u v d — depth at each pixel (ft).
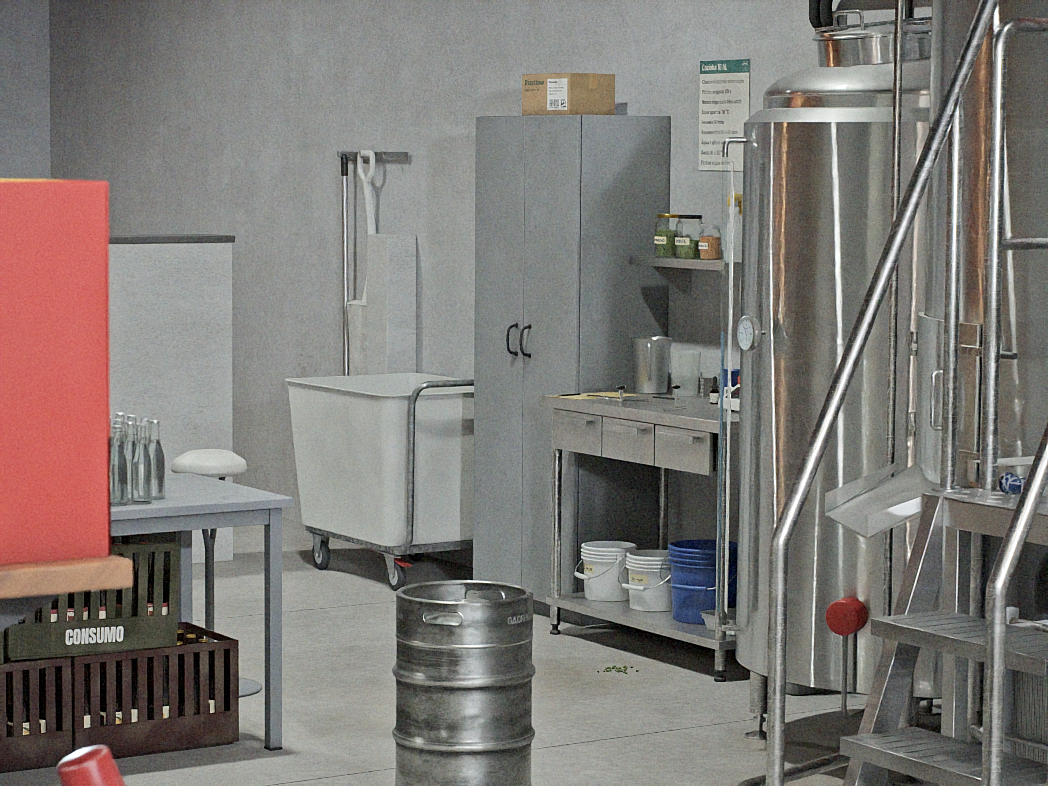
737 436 28.858
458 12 36.425
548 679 28.923
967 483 19.879
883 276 17.741
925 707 27.302
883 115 23.642
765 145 24.562
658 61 32.475
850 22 29.350
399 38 37.830
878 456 23.855
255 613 32.924
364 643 30.965
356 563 36.999
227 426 36.959
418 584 23.247
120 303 35.932
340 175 39.496
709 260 30.872
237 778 24.241
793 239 24.241
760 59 30.752
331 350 39.973
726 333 31.537
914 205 17.826
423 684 22.435
